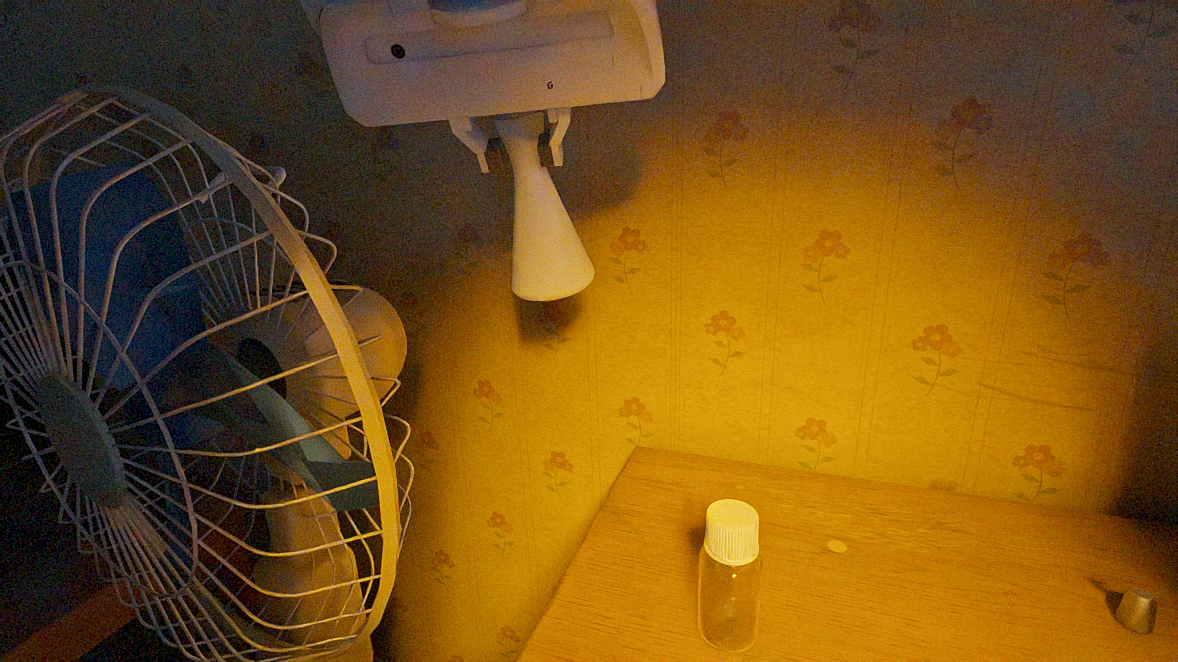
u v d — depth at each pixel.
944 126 0.445
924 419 0.515
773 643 0.366
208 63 0.656
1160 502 0.474
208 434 0.397
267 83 0.638
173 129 0.702
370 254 0.662
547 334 0.616
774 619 0.383
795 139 0.482
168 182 0.731
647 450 0.593
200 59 0.658
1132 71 0.401
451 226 0.615
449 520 0.748
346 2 0.318
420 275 0.648
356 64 0.342
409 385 0.702
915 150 0.456
